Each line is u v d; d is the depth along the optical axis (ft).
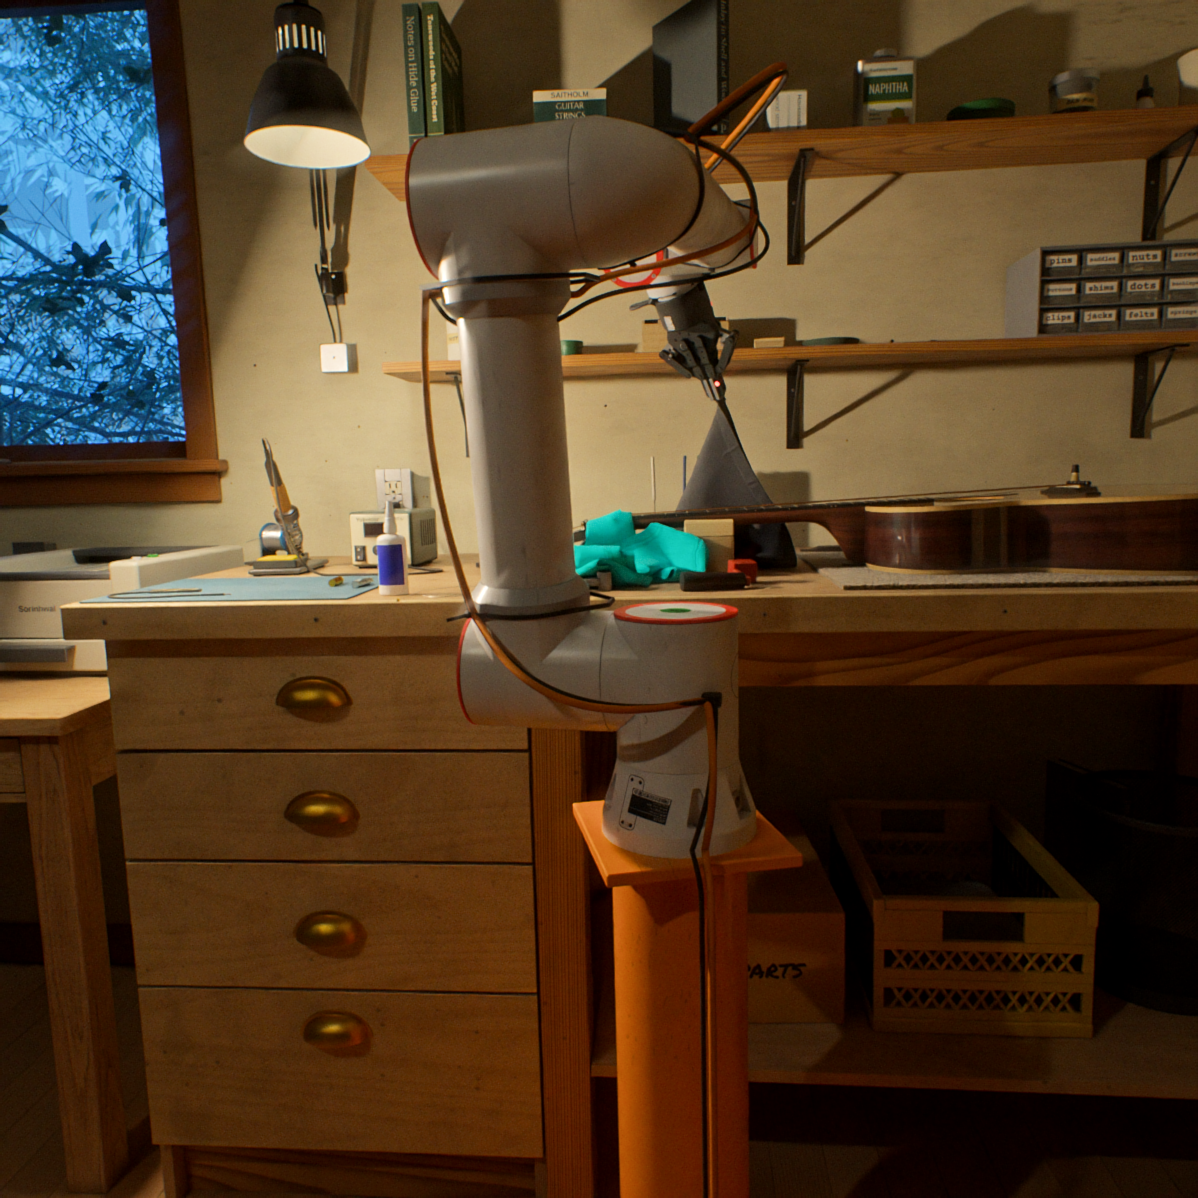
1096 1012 4.385
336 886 4.059
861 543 4.374
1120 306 5.084
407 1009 4.112
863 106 5.093
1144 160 5.387
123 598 3.962
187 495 6.113
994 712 5.904
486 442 2.637
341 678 3.924
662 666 2.642
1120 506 3.749
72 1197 4.504
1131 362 5.544
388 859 4.020
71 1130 4.480
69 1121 4.475
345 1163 4.433
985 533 3.944
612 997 4.599
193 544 6.211
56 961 4.360
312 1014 4.156
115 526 6.241
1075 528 3.848
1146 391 5.560
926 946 4.198
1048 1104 4.962
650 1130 2.845
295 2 4.152
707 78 5.045
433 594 3.924
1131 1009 4.404
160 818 4.087
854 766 6.032
